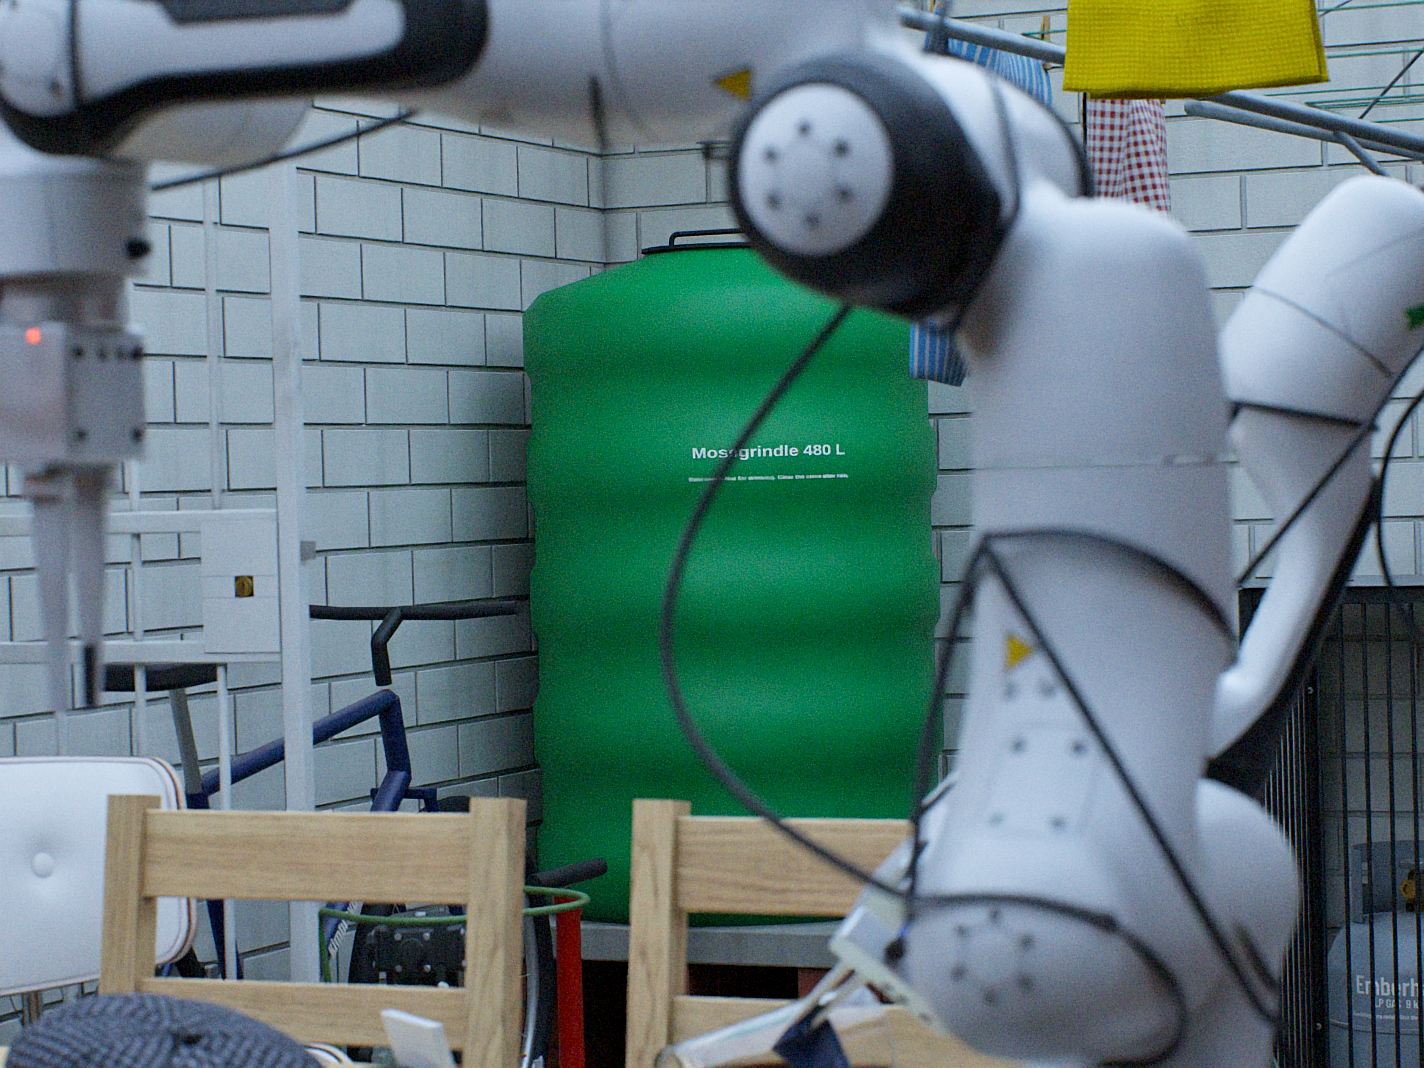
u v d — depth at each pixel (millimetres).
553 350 6092
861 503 6020
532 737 6545
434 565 6206
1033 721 1449
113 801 3041
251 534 4021
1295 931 6160
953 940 1406
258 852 2991
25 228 1726
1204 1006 1492
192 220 5501
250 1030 2241
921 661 6155
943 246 1452
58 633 1756
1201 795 1533
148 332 5378
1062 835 1409
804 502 5965
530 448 6206
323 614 5545
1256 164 6352
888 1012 2749
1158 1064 1487
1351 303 2187
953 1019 1418
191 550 5478
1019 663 1463
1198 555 1464
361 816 2957
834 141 1441
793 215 1453
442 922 4304
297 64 1575
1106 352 1454
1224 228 6379
